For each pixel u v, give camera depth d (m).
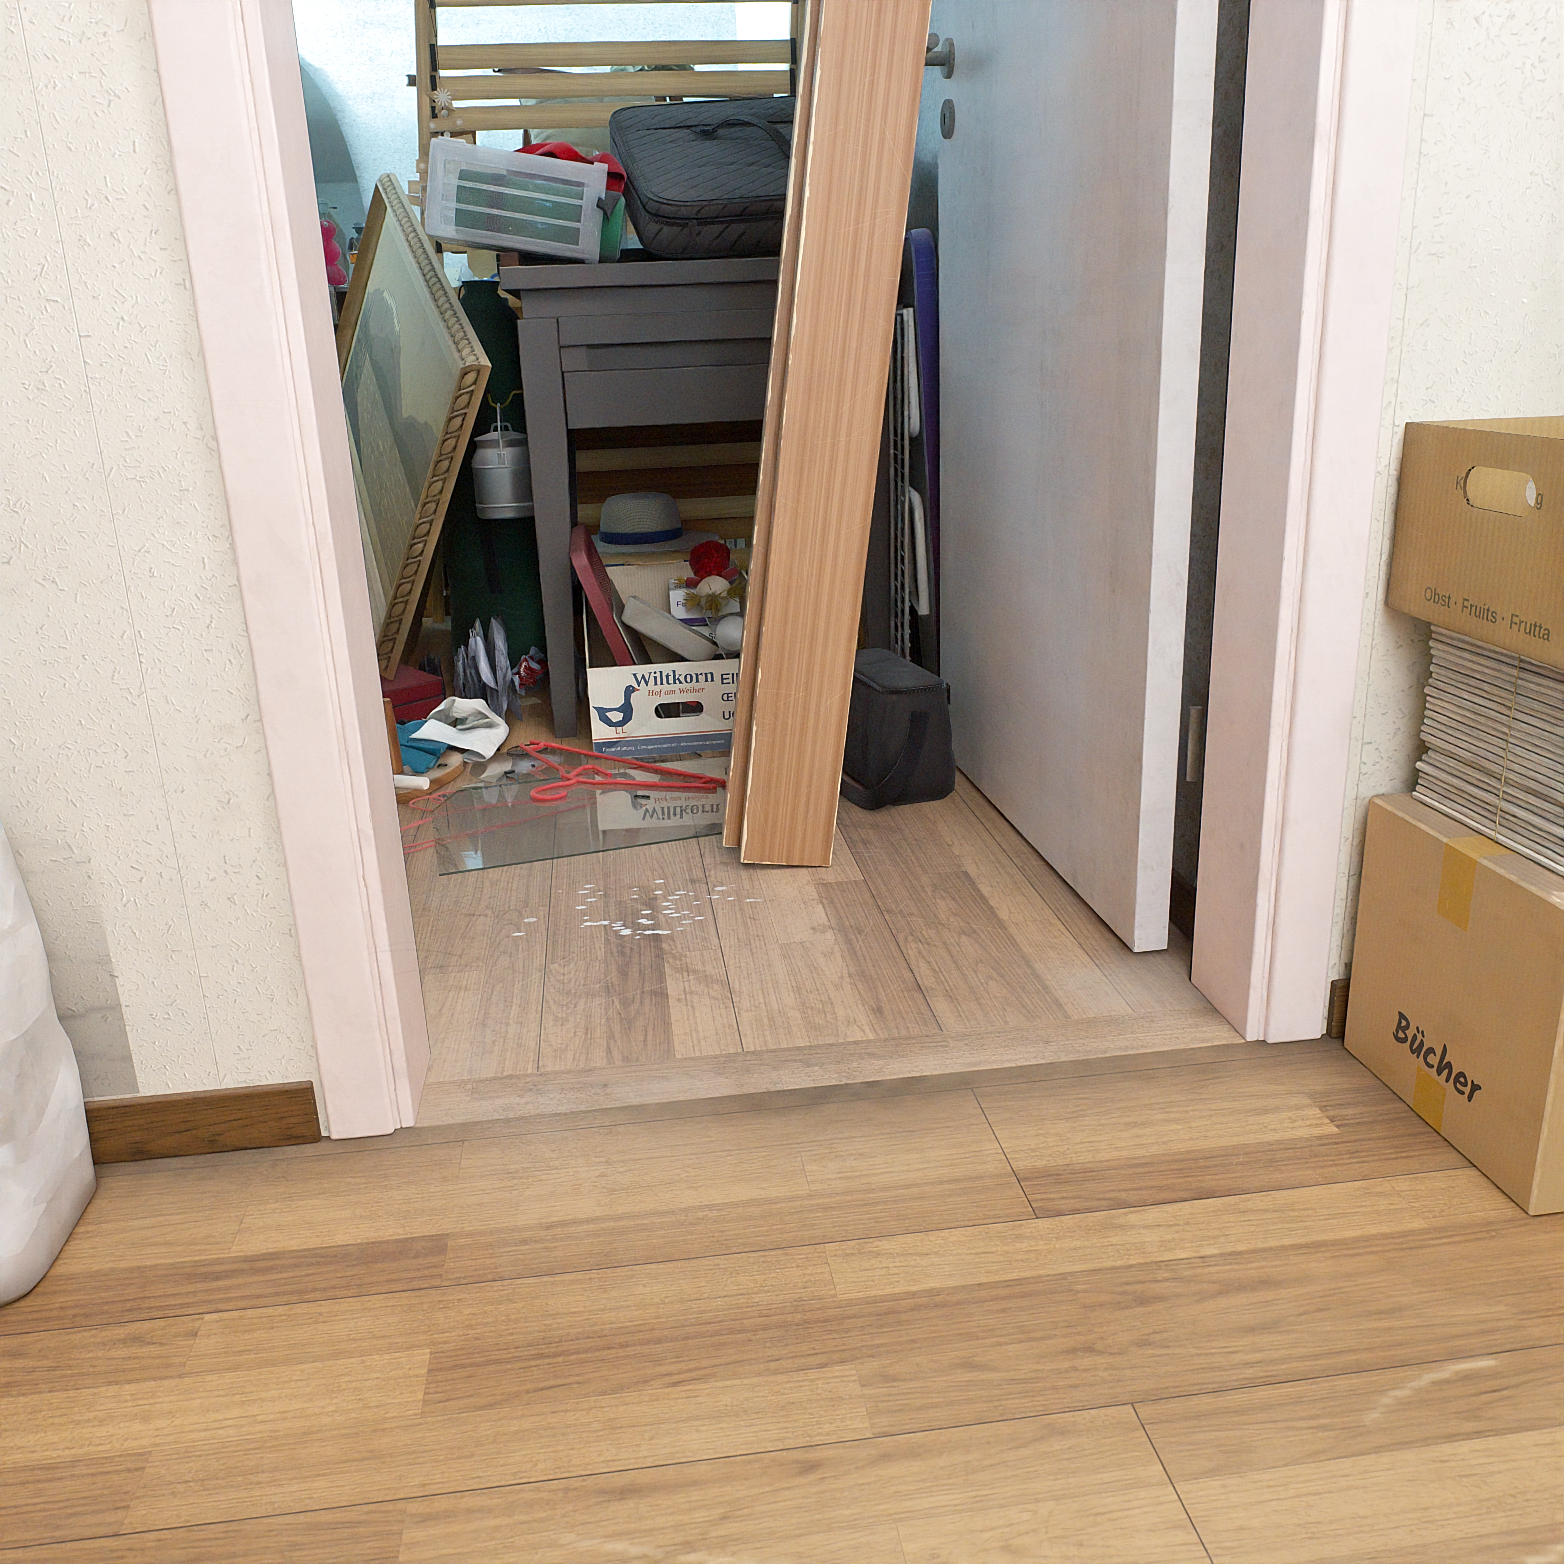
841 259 1.599
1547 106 1.111
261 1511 0.847
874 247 1.599
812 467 1.669
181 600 1.091
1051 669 1.722
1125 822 1.524
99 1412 0.932
